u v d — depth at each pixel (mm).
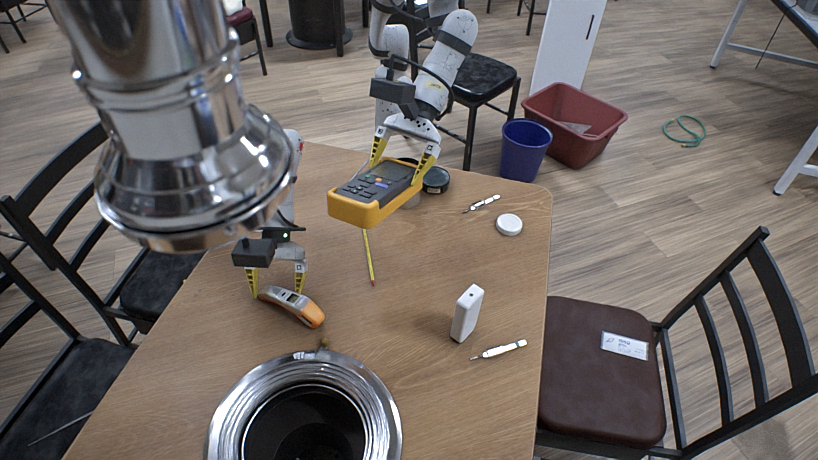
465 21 860
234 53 281
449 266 1072
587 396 1135
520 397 854
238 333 928
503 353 919
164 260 1392
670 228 2224
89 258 1962
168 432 780
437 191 1234
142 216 289
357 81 3115
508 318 977
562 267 2027
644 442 1060
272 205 337
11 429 1004
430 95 867
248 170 311
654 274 2014
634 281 1983
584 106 2655
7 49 3385
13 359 1602
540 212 1210
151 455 750
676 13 4413
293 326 945
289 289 1010
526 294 1023
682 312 1274
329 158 1339
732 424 942
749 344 992
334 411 959
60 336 1685
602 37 3838
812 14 2372
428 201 1224
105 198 297
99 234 1315
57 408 1050
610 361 1206
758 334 1801
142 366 865
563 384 1157
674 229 2220
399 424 807
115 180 293
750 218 2300
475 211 1204
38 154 2474
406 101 775
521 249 1116
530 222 1183
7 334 1061
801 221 2301
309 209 1188
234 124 304
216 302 978
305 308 915
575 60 2702
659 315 1860
